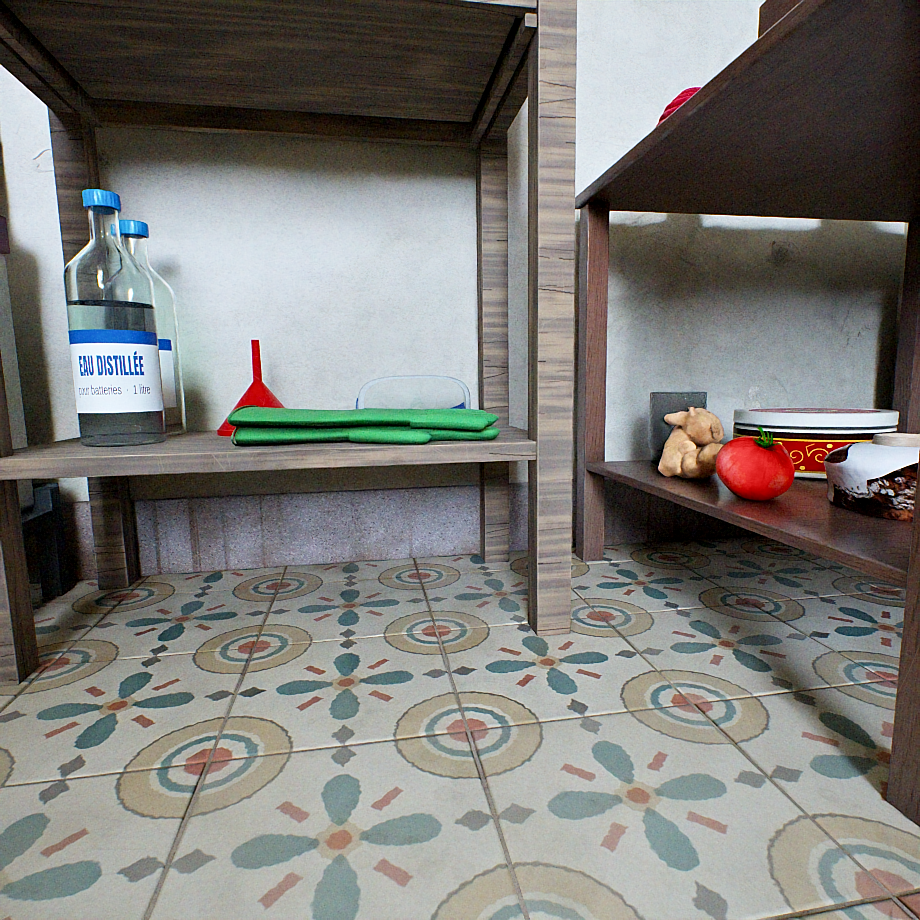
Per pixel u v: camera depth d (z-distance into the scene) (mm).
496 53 665
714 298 1017
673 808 396
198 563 910
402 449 613
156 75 702
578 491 946
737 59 508
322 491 937
